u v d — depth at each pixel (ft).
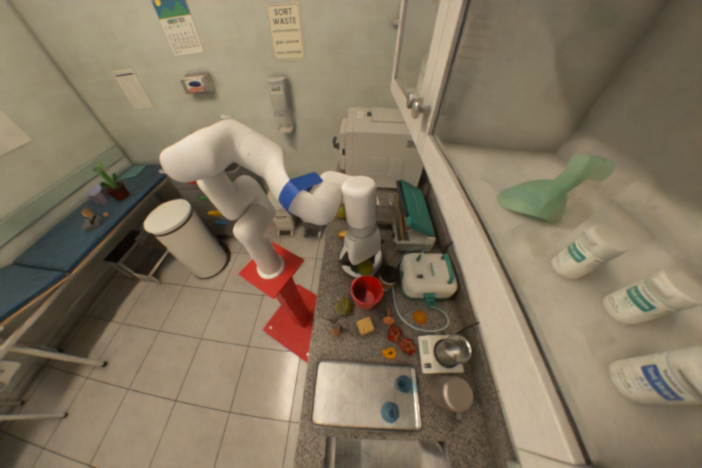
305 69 4.096
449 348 1.904
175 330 4.651
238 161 1.359
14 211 3.435
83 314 4.758
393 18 3.340
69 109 4.252
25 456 2.770
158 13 3.279
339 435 1.538
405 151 3.204
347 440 1.917
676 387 0.278
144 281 5.548
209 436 3.322
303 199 1.270
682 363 0.276
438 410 1.642
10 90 3.175
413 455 1.817
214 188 1.722
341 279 2.585
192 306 5.102
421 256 2.436
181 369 4.077
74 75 4.051
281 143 5.491
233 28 3.529
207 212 5.512
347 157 3.364
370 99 4.509
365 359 1.959
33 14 3.094
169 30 3.501
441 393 1.523
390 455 1.824
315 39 3.669
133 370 3.976
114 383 3.767
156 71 4.084
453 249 2.609
